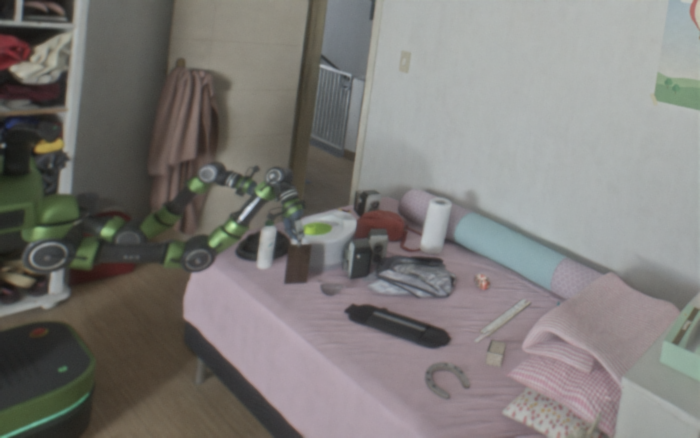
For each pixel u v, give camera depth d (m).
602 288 1.738
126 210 2.785
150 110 2.975
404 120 2.884
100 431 1.825
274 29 3.261
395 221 2.364
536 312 1.993
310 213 3.737
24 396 1.623
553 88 2.357
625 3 2.173
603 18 2.227
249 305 1.826
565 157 2.314
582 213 2.260
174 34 2.891
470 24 2.637
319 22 3.513
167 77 2.880
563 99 2.327
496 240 2.295
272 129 3.352
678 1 2.047
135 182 2.976
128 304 2.490
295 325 1.708
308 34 3.463
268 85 3.290
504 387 1.574
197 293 2.032
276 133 3.374
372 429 1.461
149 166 2.889
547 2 2.386
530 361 1.453
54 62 2.228
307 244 1.926
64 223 1.559
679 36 2.041
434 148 2.754
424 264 2.119
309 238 1.998
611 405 1.307
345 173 4.614
